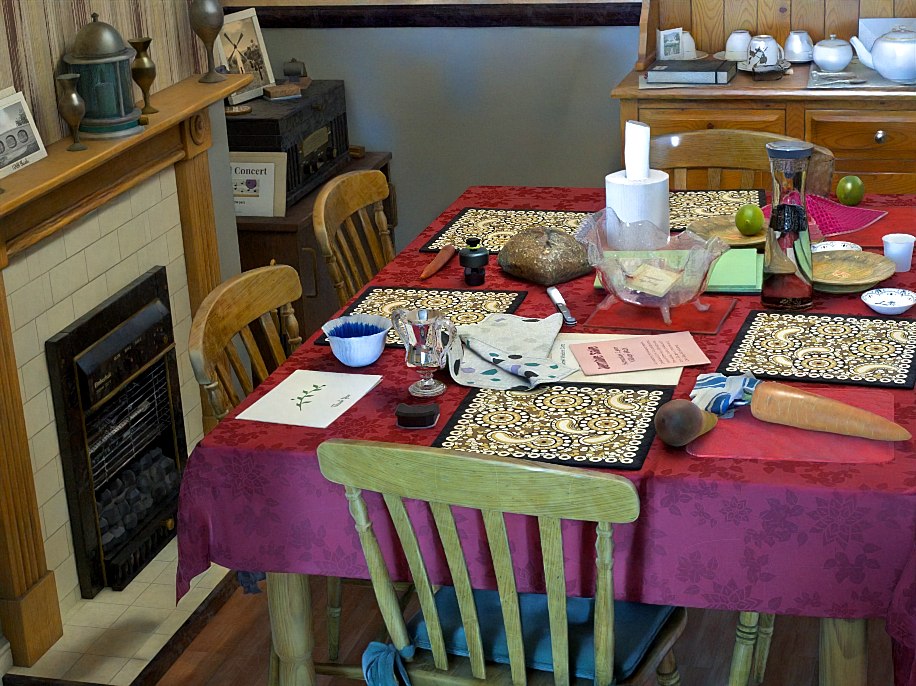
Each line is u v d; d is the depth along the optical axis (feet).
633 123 11.500
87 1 12.135
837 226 11.578
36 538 11.501
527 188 13.191
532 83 16.623
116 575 12.386
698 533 8.228
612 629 8.028
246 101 15.797
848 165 14.522
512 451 8.522
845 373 9.244
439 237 12.051
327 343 10.134
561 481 7.607
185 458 13.658
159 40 13.208
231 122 15.187
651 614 8.749
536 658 8.487
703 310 10.314
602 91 16.457
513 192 13.105
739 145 13.130
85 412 12.490
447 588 9.113
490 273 11.263
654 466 8.293
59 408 11.840
